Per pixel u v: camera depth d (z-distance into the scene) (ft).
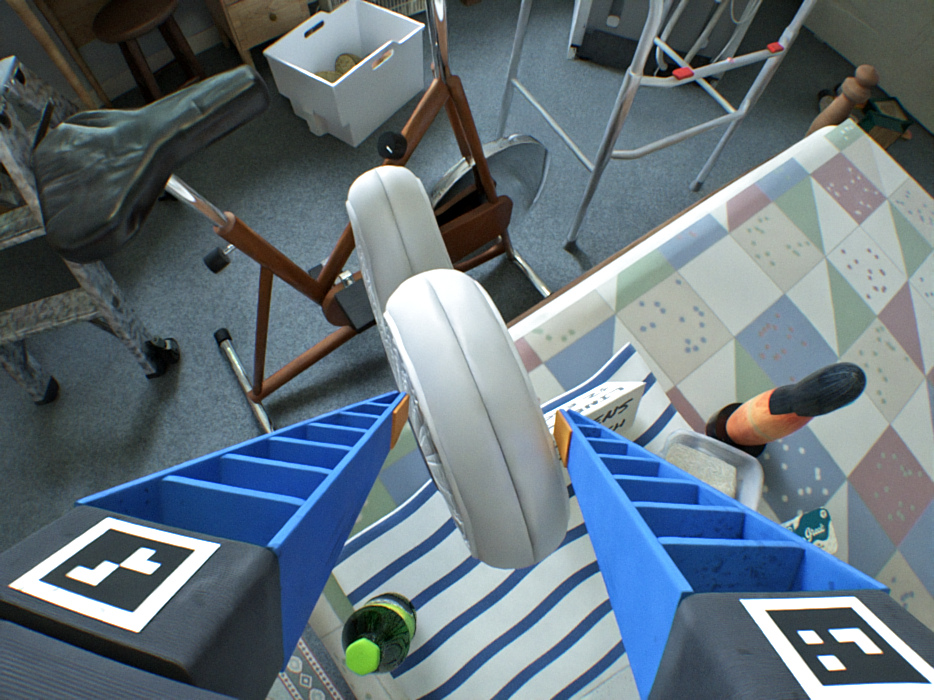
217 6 4.818
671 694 0.177
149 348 4.078
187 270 4.794
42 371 4.107
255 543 0.252
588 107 5.669
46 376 4.155
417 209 0.742
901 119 5.567
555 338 2.298
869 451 2.093
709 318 2.349
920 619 1.788
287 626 0.212
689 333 2.316
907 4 5.225
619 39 5.564
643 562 0.238
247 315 4.612
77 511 0.197
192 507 0.252
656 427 2.135
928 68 5.419
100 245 1.603
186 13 5.543
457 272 0.590
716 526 0.283
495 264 4.833
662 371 2.238
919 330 2.339
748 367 2.252
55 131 1.738
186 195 2.097
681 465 1.920
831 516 1.981
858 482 2.037
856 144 2.855
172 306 4.644
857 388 1.337
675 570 0.207
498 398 0.466
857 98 2.865
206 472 0.287
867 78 2.729
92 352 4.455
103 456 4.081
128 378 4.362
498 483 0.462
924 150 5.732
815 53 6.401
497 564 0.542
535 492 0.472
